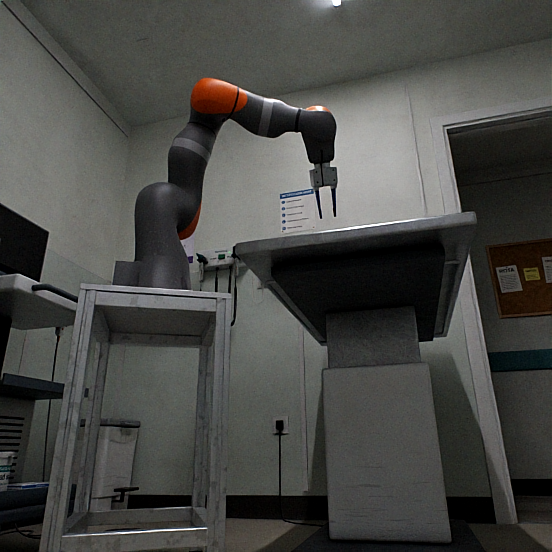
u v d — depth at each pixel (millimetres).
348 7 2460
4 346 1749
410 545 1249
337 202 2653
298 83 2963
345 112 2864
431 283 1332
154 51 2709
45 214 2398
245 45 2680
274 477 2210
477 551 1162
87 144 2806
